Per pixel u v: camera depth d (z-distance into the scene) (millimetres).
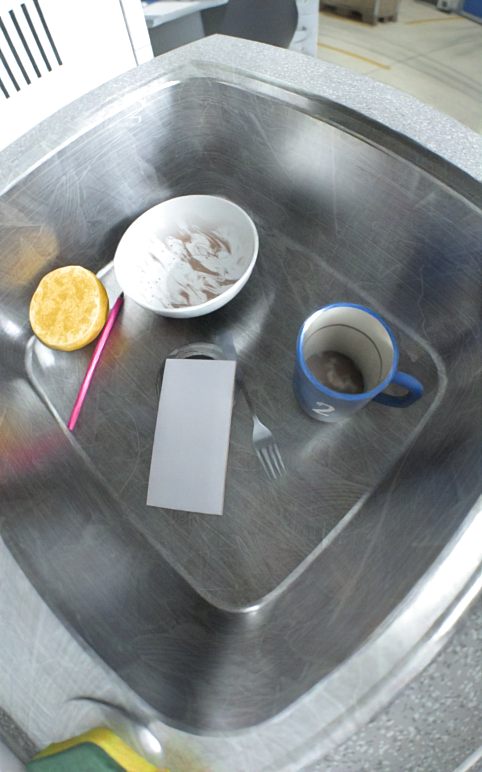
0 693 112
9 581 141
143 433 342
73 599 155
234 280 371
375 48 2096
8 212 270
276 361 360
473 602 124
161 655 166
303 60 305
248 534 303
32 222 299
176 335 377
